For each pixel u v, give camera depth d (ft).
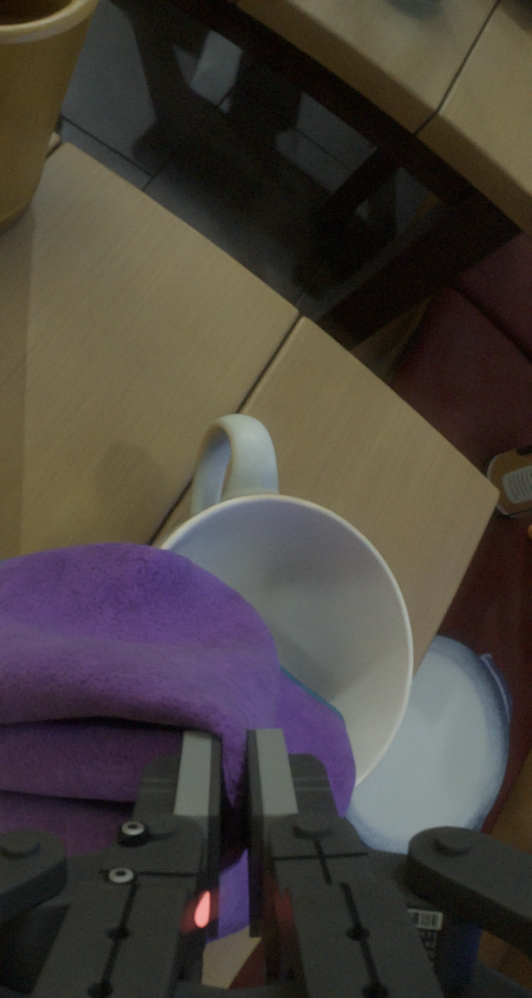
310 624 0.962
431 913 0.275
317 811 0.369
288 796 0.362
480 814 1.993
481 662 2.021
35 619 0.757
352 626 0.900
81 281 1.055
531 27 1.348
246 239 3.736
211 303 1.090
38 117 0.784
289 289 3.750
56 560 0.801
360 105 1.467
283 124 3.889
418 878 0.283
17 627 0.731
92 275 1.059
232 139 3.804
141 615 0.748
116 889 0.265
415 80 1.245
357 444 1.112
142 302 1.069
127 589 0.754
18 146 0.823
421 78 1.250
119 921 0.246
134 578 0.754
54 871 0.317
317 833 0.311
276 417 1.089
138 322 1.064
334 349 1.123
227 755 0.435
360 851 0.298
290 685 0.864
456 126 1.252
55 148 1.086
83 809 0.620
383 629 0.851
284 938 0.258
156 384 1.059
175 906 0.251
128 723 0.603
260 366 1.094
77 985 0.214
